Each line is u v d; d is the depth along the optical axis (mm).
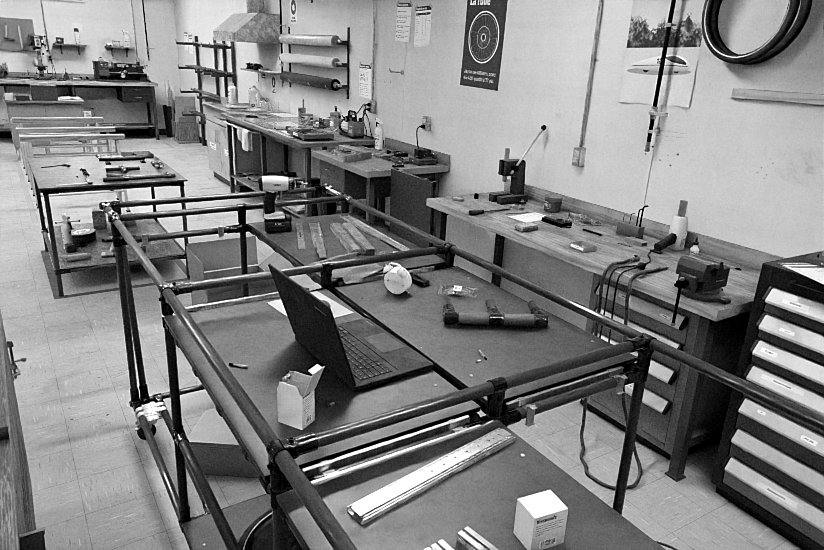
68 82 9683
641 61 3237
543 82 3827
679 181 3151
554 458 2792
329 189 3205
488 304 1969
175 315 1863
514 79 4035
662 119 3183
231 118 6550
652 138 3246
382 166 4583
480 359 1683
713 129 2968
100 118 7268
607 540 1081
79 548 2204
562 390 1585
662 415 2784
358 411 1419
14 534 1162
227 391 1476
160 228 5131
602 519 1129
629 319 2859
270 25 7007
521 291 4265
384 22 5239
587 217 3457
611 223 3494
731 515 2508
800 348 2230
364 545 1044
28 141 5854
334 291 2159
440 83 4705
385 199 5643
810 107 2613
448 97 4646
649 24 3173
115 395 3123
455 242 4829
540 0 3759
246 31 6892
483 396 1396
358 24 5605
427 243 4177
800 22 2557
